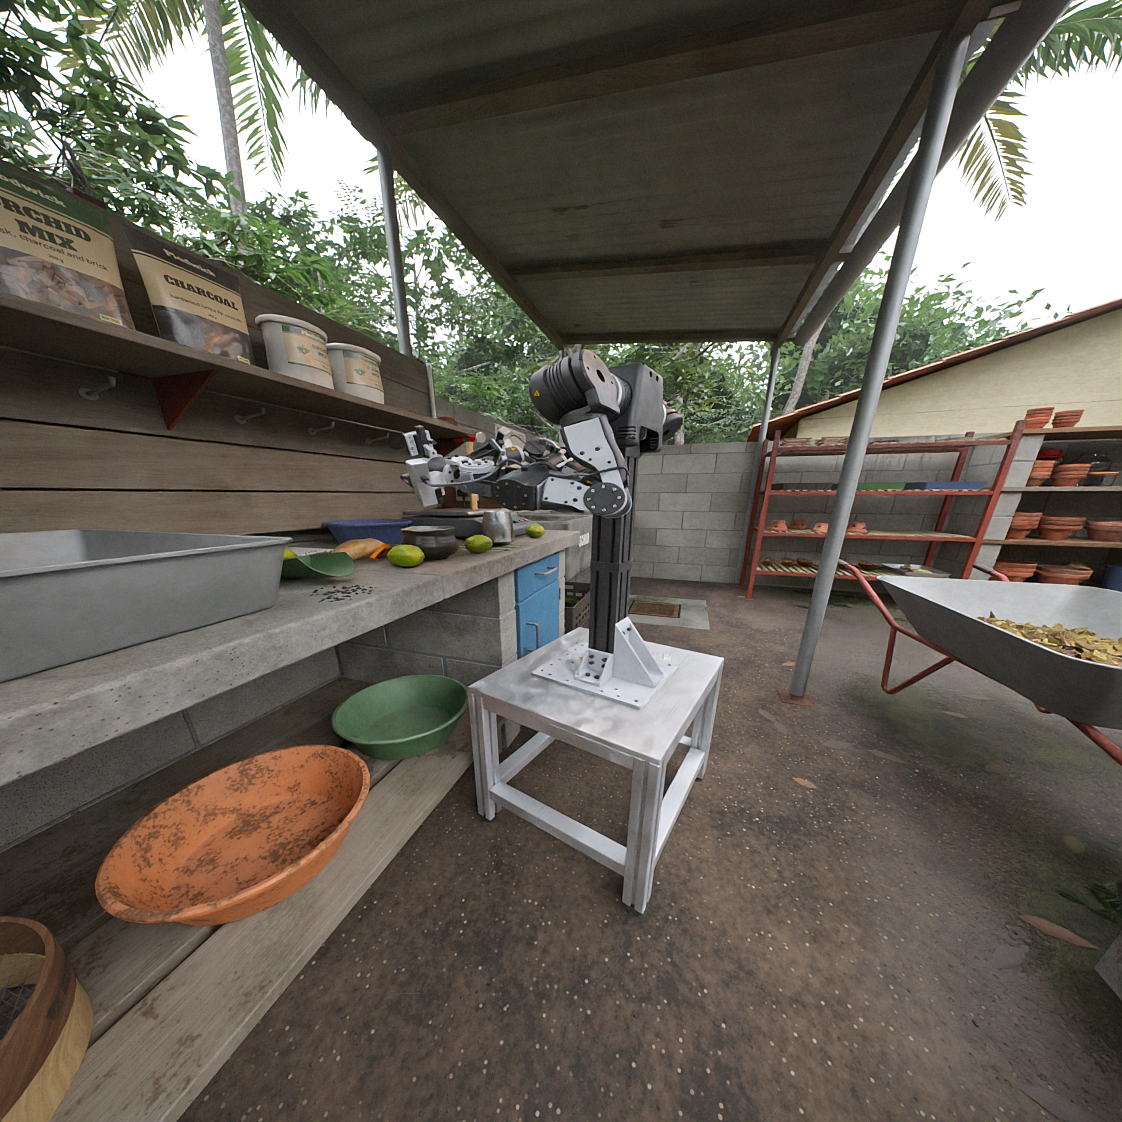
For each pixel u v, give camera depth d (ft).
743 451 9.805
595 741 2.089
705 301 7.718
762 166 4.462
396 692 3.559
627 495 1.806
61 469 2.085
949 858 2.654
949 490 7.518
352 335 3.691
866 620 7.694
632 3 3.096
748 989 1.949
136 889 1.782
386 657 3.925
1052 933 2.196
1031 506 8.427
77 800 2.432
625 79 3.489
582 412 1.727
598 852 2.322
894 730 4.099
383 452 4.228
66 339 1.789
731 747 3.818
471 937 2.178
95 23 23.251
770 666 5.623
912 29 2.944
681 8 3.076
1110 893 2.413
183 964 1.635
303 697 3.788
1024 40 2.856
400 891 2.430
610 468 1.713
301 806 2.455
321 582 1.998
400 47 3.539
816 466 9.421
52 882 1.982
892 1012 1.863
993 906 2.345
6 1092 1.122
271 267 17.049
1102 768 3.531
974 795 3.212
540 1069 1.678
